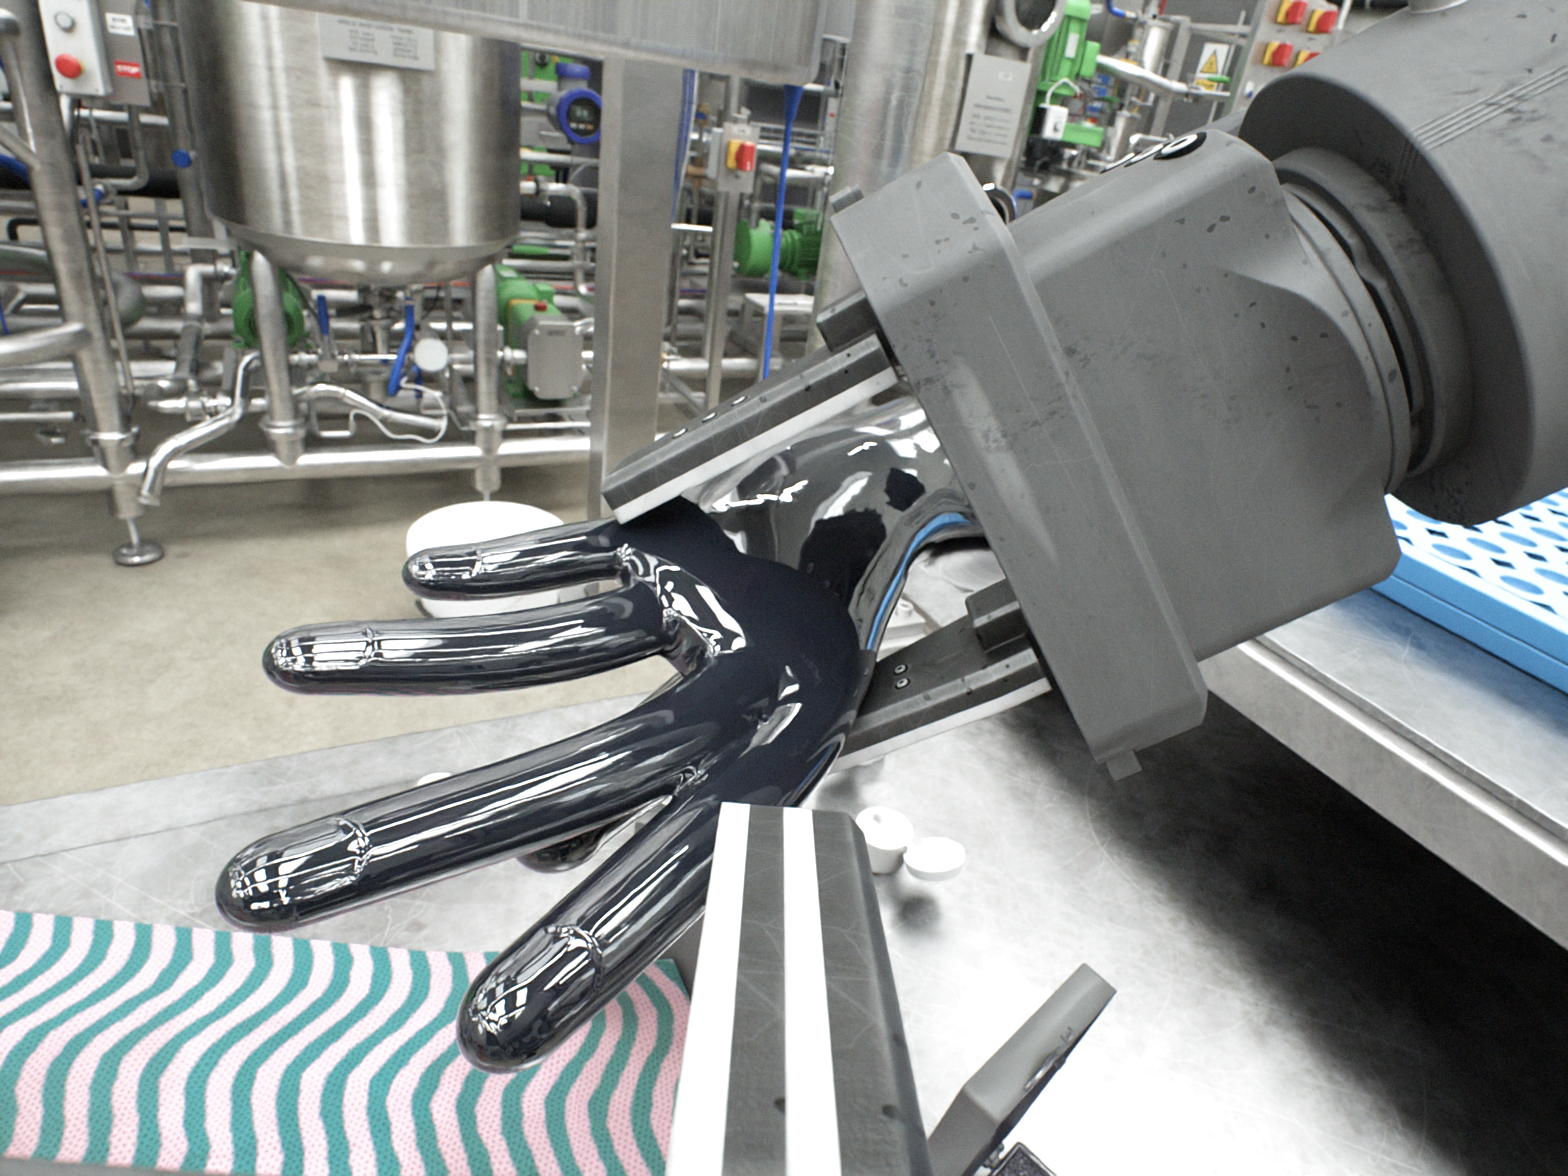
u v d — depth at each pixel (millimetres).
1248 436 151
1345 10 4877
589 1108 326
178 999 338
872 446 242
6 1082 303
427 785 124
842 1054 61
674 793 149
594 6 502
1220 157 137
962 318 144
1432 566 531
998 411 149
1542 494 149
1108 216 141
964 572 289
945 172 147
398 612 2100
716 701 158
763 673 169
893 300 143
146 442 2681
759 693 166
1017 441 150
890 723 186
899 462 244
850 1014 65
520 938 118
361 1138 305
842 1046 61
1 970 337
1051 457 151
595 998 117
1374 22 5205
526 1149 310
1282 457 152
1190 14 6226
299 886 107
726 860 86
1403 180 134
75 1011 328
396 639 140
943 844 444
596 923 121
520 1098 325
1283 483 154
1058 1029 261
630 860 131
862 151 548
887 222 148
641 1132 320
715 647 170
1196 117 6285
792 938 74
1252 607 162
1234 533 157
